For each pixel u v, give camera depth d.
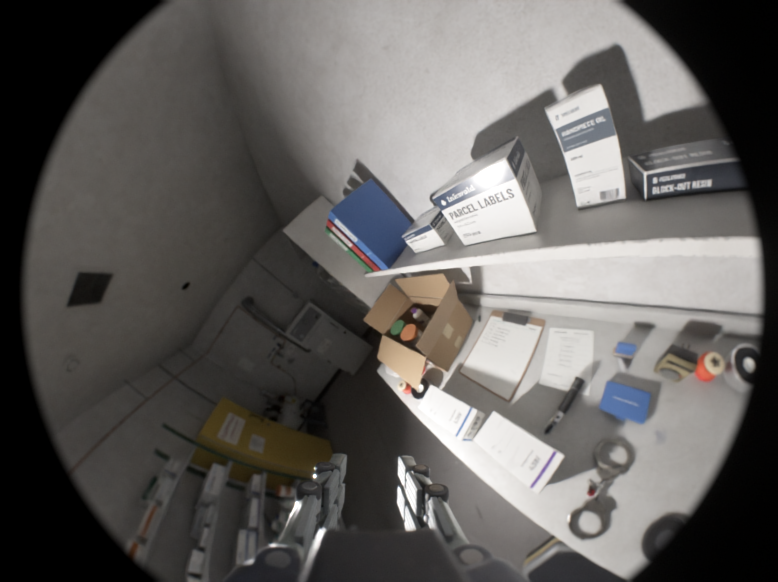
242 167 0.824
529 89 0.114
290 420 1.822
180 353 1.380
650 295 0.157
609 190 0.088
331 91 0.266
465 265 0.274
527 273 0.429
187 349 1.546
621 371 0.194
